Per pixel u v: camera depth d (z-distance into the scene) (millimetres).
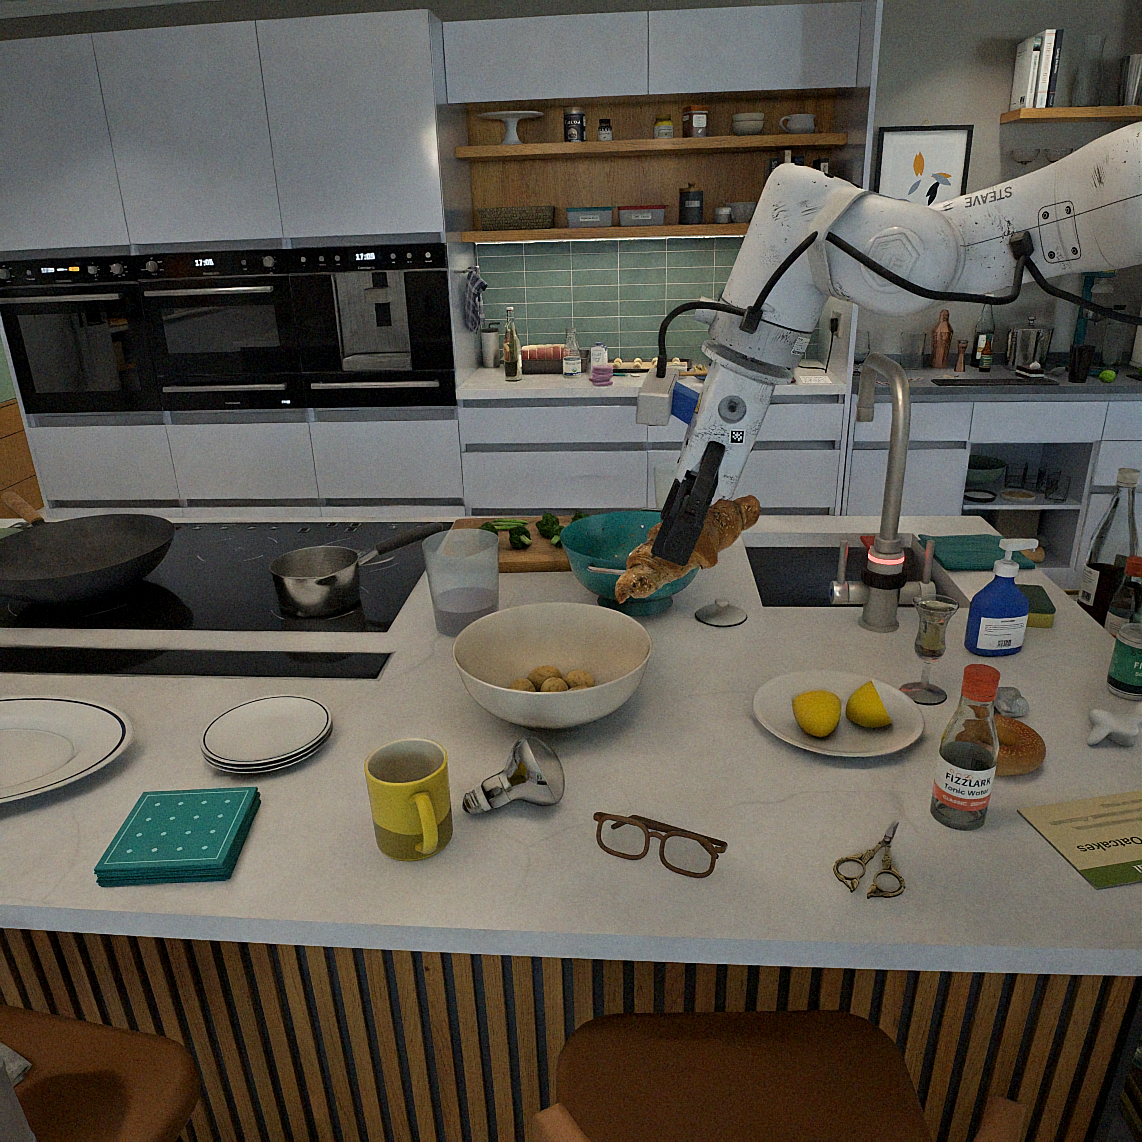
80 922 821
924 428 3353
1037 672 1173
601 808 935
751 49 3018
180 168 3119
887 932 759
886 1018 1176
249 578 1568
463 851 877
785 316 633
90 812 952
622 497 3449
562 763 1014
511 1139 1335
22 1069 943
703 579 1509
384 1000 1242
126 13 3473
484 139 3535
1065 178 580
